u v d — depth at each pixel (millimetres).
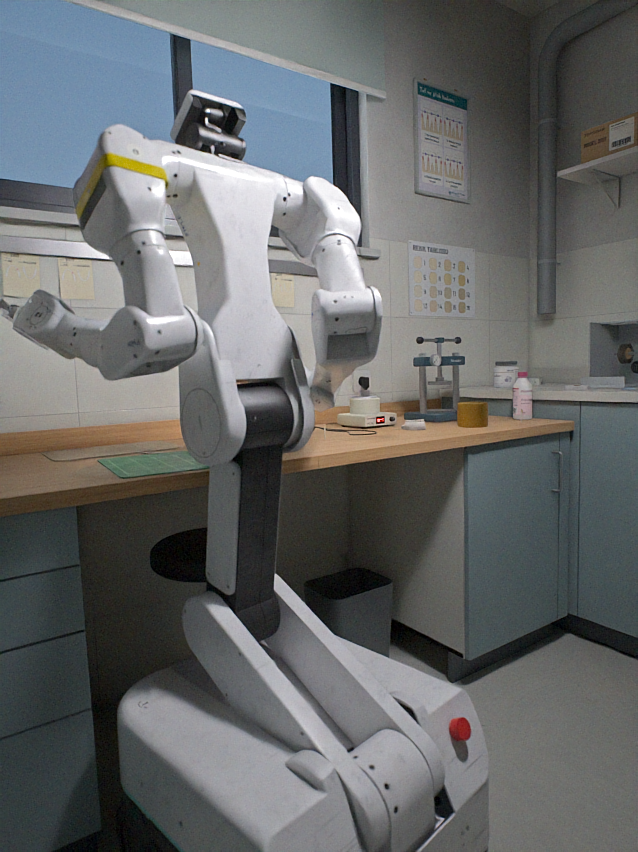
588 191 2499
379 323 1105
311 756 894
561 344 2667
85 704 1107
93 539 1664
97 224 894
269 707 989
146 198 880
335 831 830
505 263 2667
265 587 1166
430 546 1843
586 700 1695
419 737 980
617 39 2342
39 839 1074
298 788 859
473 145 2497
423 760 947
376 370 2269
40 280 1572
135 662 1793
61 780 1091
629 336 2316
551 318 2698
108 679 1748
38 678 1056
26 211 1515
